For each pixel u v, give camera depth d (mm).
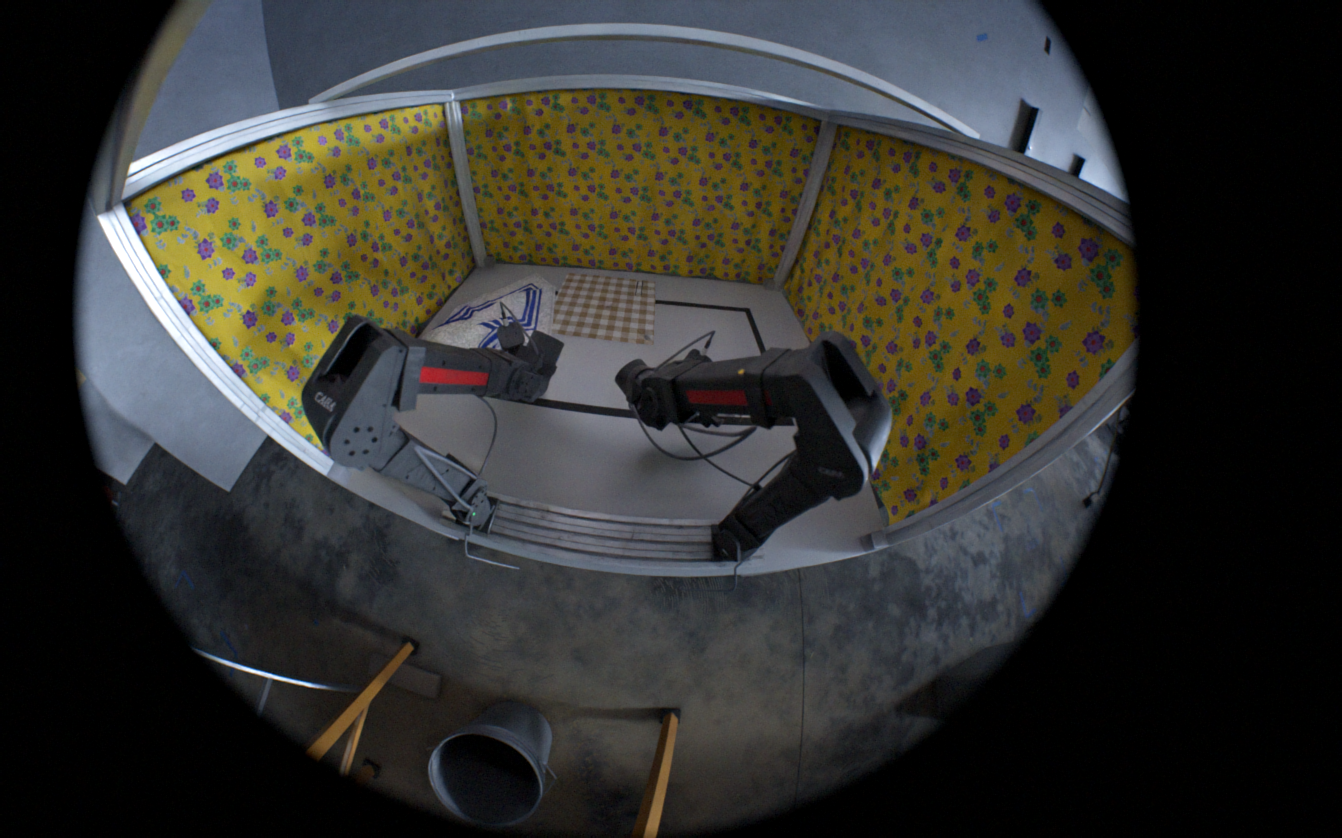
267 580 514
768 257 1037
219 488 714
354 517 909
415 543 892
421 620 648
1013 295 205
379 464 214
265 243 331
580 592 827
